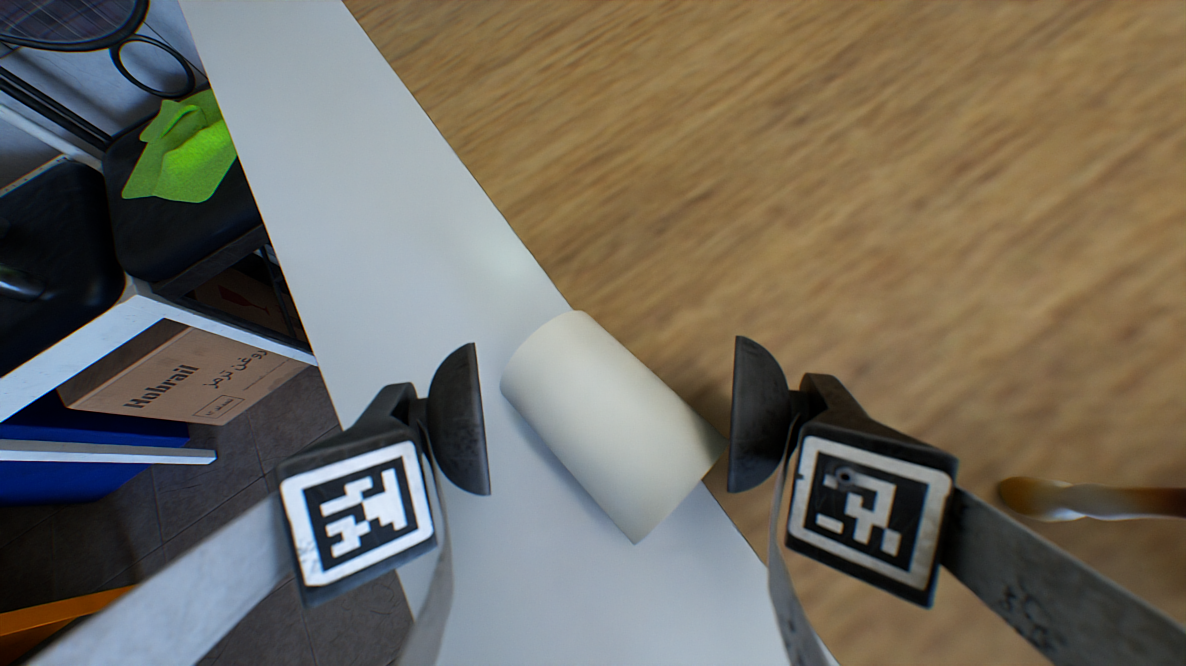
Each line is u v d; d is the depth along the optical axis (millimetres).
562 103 182
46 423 788
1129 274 117
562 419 95
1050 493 90
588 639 108
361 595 831
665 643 105
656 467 85
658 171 159
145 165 662
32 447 709
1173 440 102
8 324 569
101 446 800
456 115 191
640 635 107
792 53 169
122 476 985
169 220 605
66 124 683
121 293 615
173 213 609
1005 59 150
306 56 232
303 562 55
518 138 179
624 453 87
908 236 132
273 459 976
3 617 724
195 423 1052
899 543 55
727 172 153
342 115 207
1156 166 127
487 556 120
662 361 131
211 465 999
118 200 644
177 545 939
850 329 125
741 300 134
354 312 161
